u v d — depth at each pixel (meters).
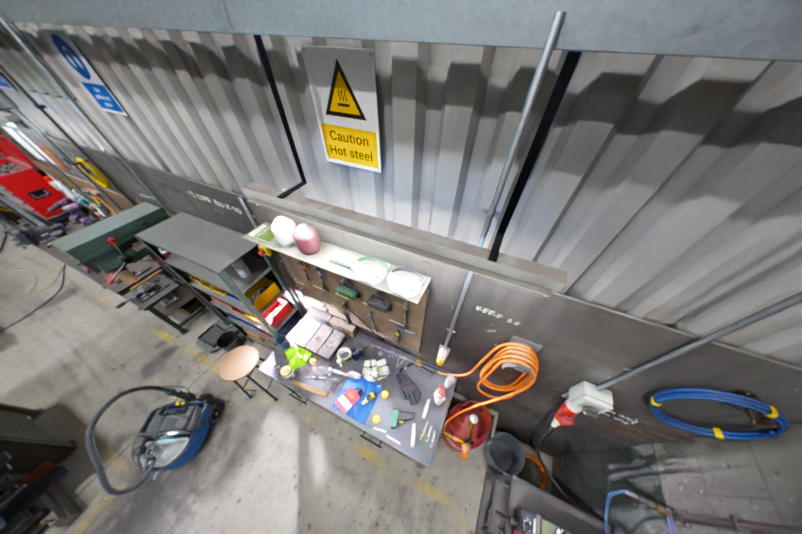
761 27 0.361
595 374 1.093
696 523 0.989
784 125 0.529
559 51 0.594
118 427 2.242
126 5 0.792
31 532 1.783
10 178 2.540
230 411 2.346
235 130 1.258
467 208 1.046
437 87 0.786
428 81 0.785
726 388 0.844
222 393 2.456
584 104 0.644
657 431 1.194
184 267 1.730
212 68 1.053
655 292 0.949
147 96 1.409
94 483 1.973
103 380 2.526
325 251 1.212
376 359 1.832
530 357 1.092
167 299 2.862
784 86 0.518
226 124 1.308
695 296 0.860
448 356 1.607
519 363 1.044
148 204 1.939
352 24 0.571
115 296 3.276
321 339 1.871
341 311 1.794
